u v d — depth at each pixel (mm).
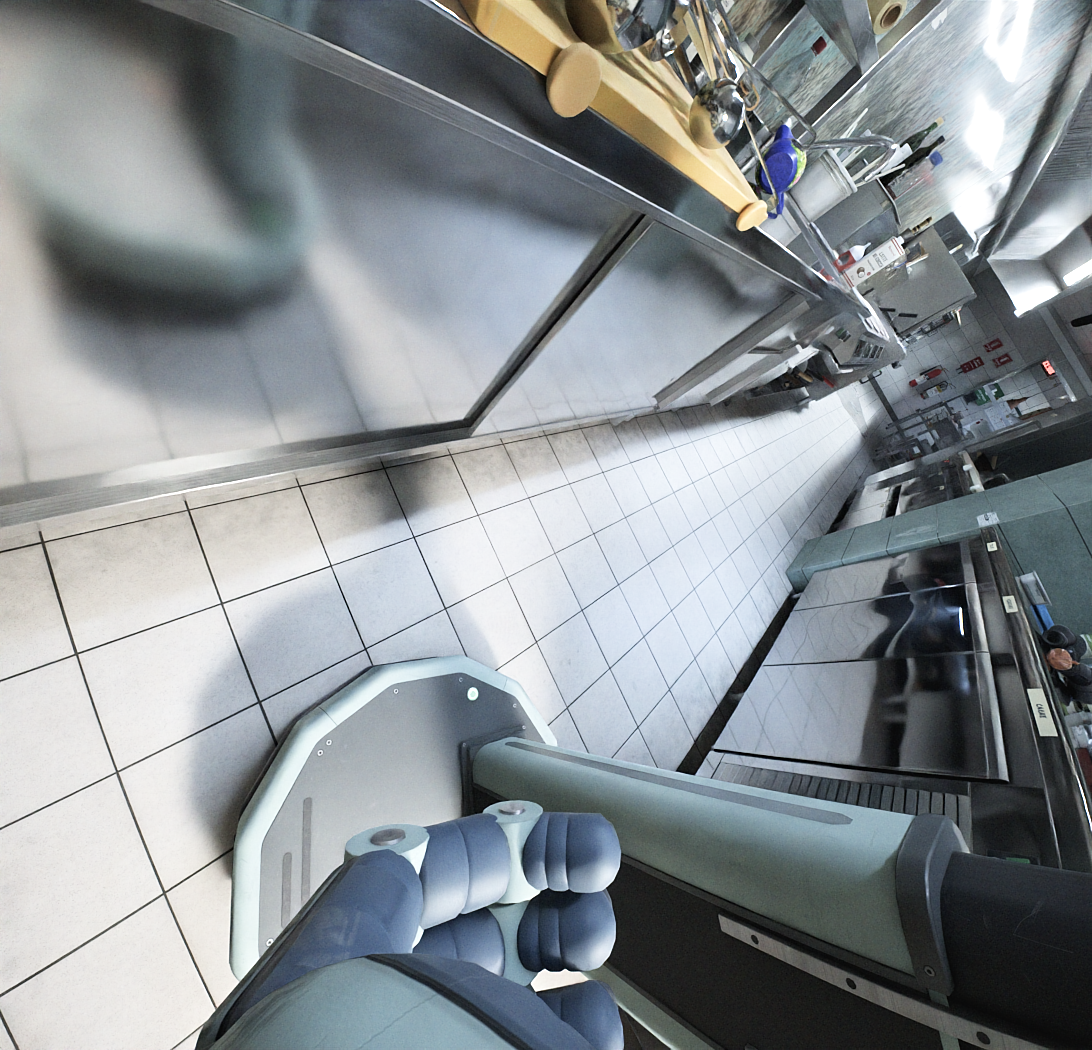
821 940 214
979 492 1855
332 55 210
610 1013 57
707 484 1957
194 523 711
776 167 752
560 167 351
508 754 562
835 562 1935
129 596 621
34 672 526
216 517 734
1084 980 138
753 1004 239
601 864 61
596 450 1518
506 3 209
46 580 567
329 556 831
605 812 371
